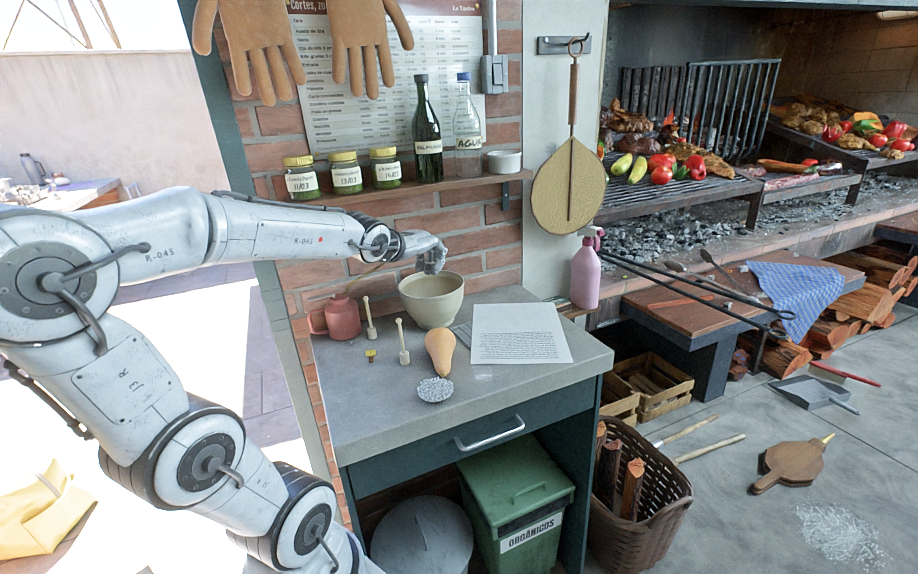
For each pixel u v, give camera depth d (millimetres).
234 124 833
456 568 1115
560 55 1062
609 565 1344
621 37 2278
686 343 1273
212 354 2675
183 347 2770
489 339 978
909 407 1942
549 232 1180
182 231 435
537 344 948
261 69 768
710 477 1657
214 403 497
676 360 2139
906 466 1659
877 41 2630
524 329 1009
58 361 361
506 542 1152
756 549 1397
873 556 1357
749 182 1765
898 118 2619
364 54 831
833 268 1602
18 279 316
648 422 1942
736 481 1635
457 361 909
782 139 3139
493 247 1191
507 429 910
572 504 1223
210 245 464
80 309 346
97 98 3829
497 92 994
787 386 2108
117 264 382
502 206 1139
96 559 1486
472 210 1120
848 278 1529
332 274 1026
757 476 1651
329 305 995
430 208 1069
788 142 3181
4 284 309
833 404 1983
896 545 1385
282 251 561
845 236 1961
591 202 1204
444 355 868
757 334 2154
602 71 1126
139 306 3389
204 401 496
